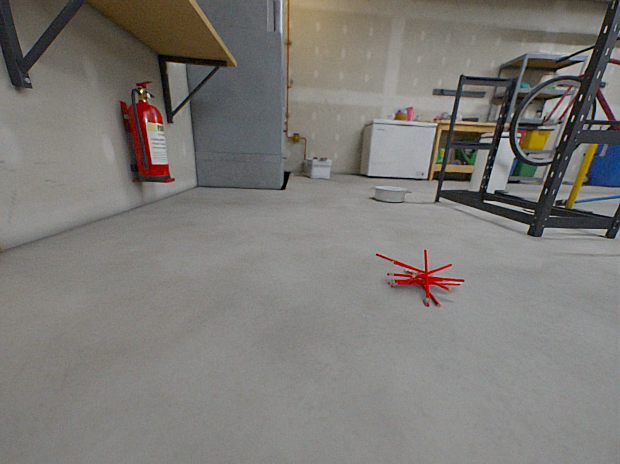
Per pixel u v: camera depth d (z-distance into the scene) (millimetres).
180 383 366
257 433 306
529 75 4106
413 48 3868
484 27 3852
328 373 394
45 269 670
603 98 2040
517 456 300
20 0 807
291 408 338
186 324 487
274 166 2201
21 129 813
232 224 1148
